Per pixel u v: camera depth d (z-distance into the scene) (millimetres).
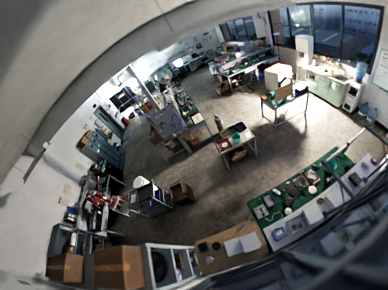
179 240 2585
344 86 2100
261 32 4150
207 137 4134
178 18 1480
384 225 158
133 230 3163
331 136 2390
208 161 3571
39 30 226
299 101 3424
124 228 3309
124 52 1629
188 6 1374
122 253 744
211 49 8275
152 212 3121
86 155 3933
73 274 805
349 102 2248
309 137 2673
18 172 1633
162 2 858
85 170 3697
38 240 1484
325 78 2533
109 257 754
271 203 1656
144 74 8710
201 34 7637
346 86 2113
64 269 758
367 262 139
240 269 1050
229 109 4529
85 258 1028
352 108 2248
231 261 1184
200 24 696
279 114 3480
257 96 4357
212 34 7759
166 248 1173
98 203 2779
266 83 4194
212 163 3478
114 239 3027
